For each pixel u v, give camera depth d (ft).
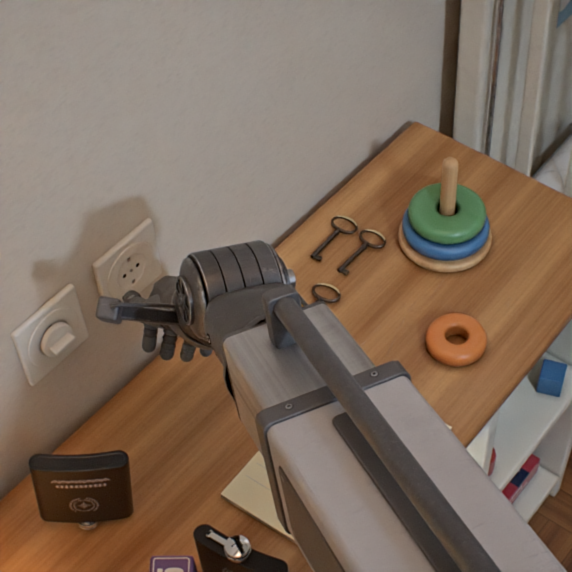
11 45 2.881
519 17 4.910
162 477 3.761
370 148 4.798
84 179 3.393
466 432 3.817
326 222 4.507
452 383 3.957
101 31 3.134
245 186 4.147
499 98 5.155
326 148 4.494
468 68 4.769
